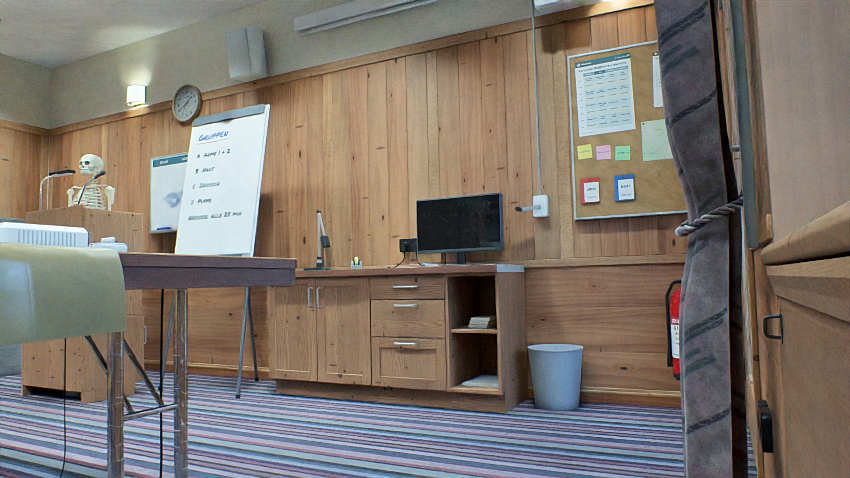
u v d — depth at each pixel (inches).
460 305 126.28
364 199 152.85
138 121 194.98
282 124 166.62
